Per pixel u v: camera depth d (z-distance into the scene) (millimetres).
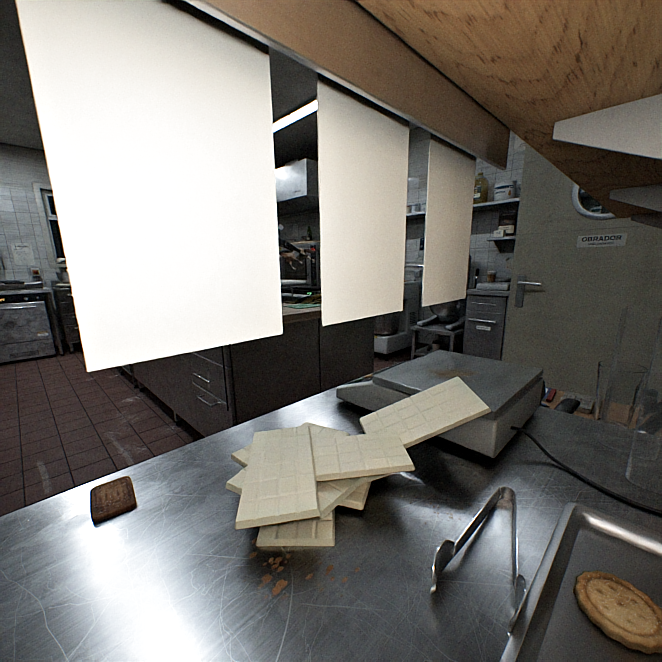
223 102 122
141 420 2496
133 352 113
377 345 3941
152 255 113
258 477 337
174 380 2187
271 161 139
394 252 212
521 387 483
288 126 3784
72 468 1910
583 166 375
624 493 368
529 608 232
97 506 351
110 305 106
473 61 176
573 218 1755
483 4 137
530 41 160
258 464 359
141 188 107
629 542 302
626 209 702
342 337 2097
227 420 1668
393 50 156
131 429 2359
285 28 116
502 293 2850
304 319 1817
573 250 1778
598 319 1744
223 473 414
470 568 281
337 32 132
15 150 4241
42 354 4216
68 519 342
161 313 117
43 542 314
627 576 270
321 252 167
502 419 424
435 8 139
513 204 3189
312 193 4113
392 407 461
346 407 599
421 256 3990
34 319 4106
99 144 98
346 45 136
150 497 373
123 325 110
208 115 119
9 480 1811
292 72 2723
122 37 98
